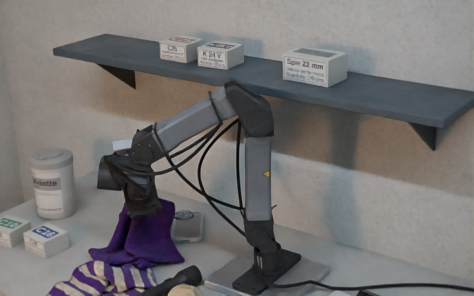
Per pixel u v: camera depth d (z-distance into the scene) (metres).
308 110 1.954
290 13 1.901
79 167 2.544
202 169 2.226
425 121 1.553
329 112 1.920
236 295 1.784
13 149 2.701
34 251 2.003
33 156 2.155
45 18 2.426
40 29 2.455
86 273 1.824
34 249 2.000
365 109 1.625
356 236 1.982
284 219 2.104
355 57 1.832
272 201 2.110
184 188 2.291
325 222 2.027
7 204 2.724
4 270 1.932
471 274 1.823
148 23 2.181
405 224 1.888
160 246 1.975
